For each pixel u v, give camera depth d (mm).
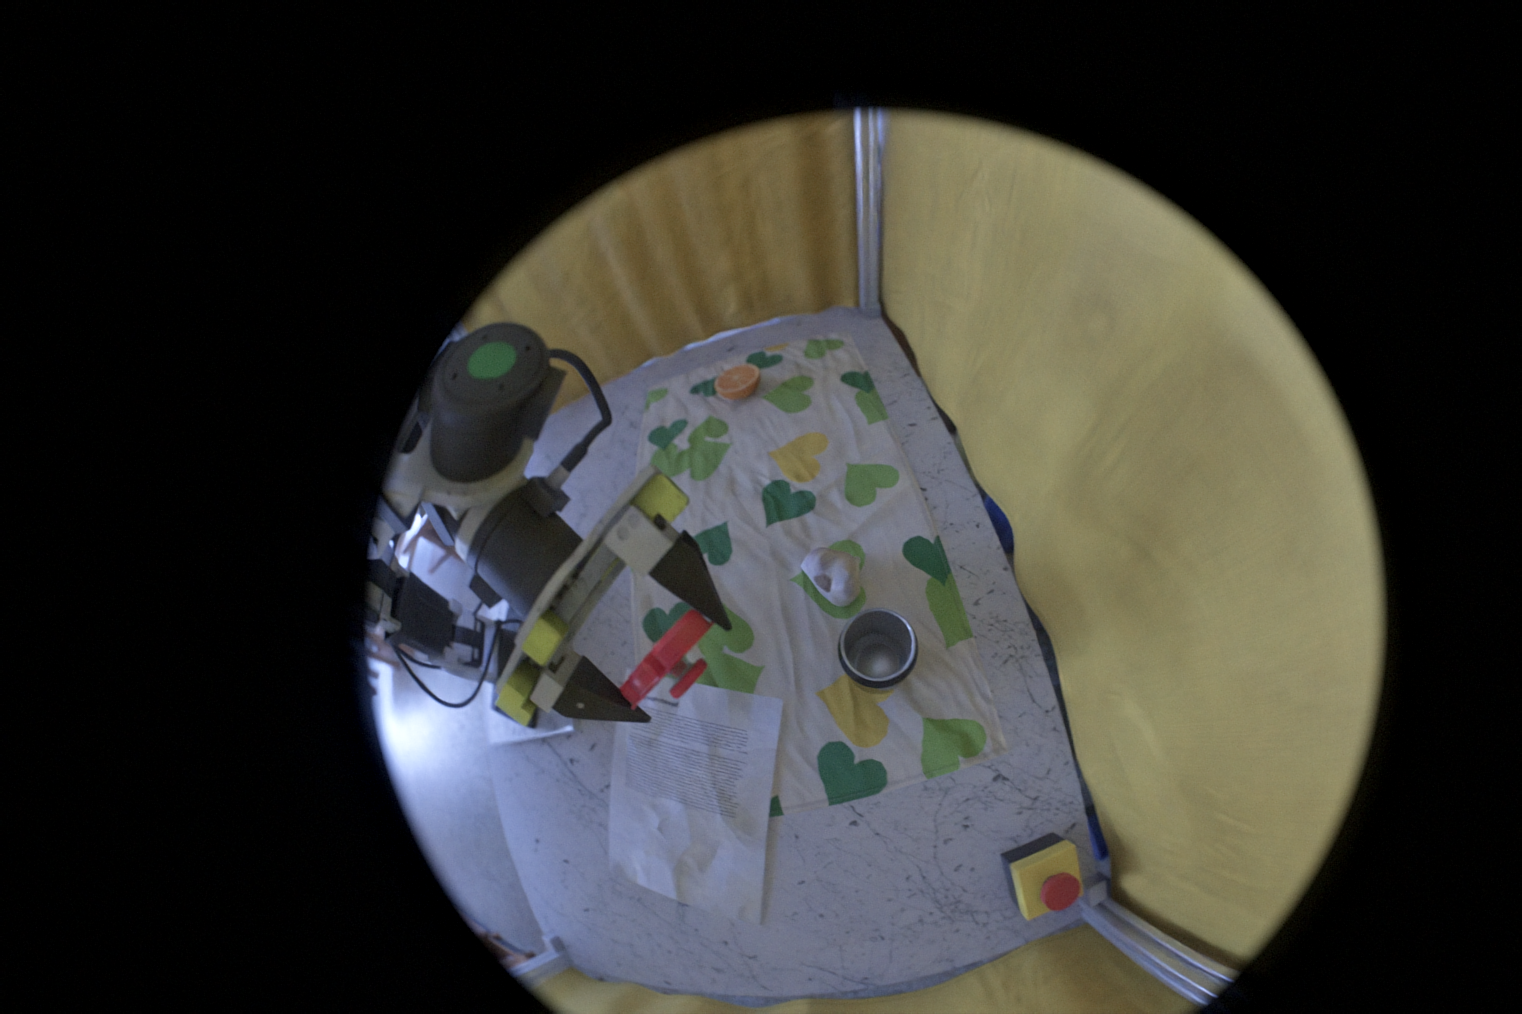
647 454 472
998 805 346
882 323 558
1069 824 337
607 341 450
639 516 141
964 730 368
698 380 518
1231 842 139
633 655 388
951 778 355
